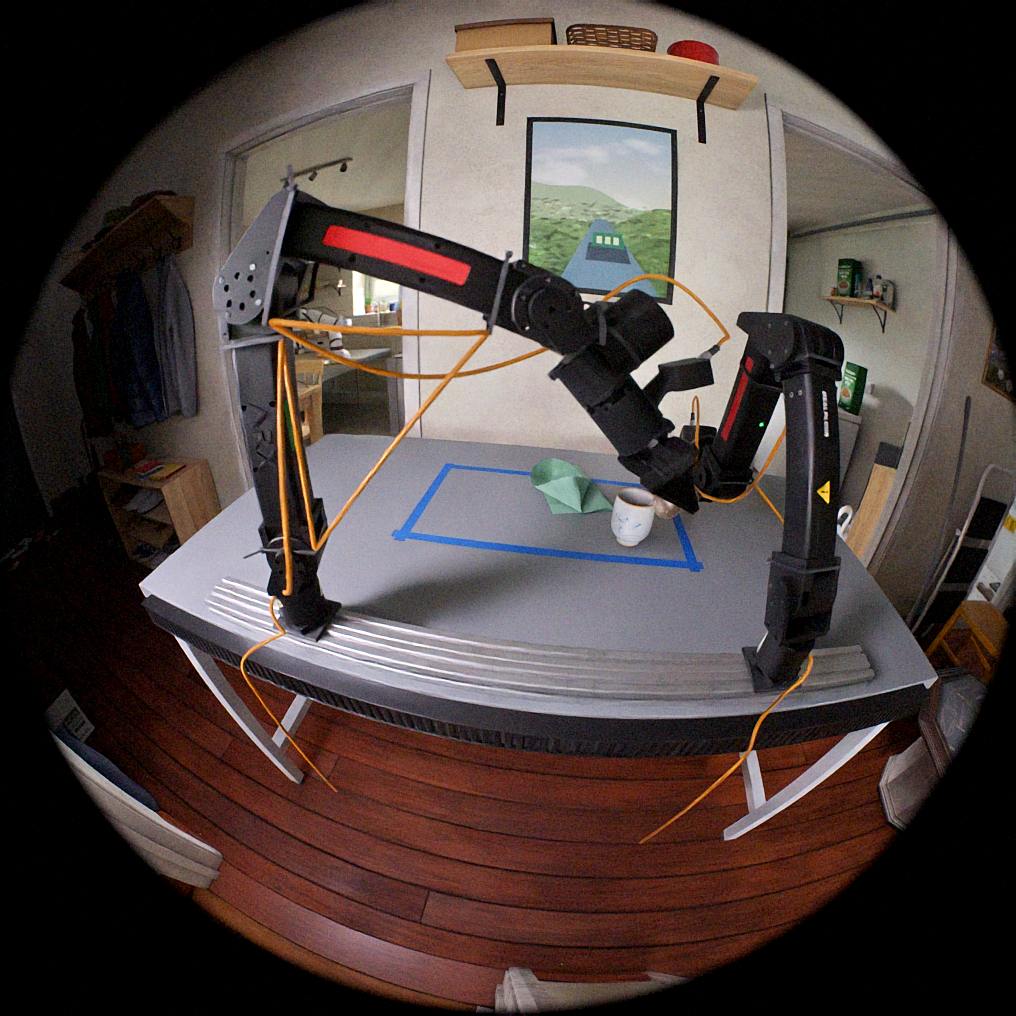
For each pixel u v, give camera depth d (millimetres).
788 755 925
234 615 428
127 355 1130
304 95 707
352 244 246
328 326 256
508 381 1140
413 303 1056
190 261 1057
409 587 548
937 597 1003
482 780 975
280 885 544
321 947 411
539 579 576
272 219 206
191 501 1408
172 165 818
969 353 661
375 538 651
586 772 1000
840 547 640
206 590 487
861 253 1765
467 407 1199
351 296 4403
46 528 1730
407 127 1704
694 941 445
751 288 865
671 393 1065
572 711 378
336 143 1757
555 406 1151
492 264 275
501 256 967
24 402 1431
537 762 1038
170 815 593
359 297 4544
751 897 518
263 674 408
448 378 307
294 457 329
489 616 506
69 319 1275
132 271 1072
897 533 1058
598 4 460
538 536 676
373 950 441
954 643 1102
